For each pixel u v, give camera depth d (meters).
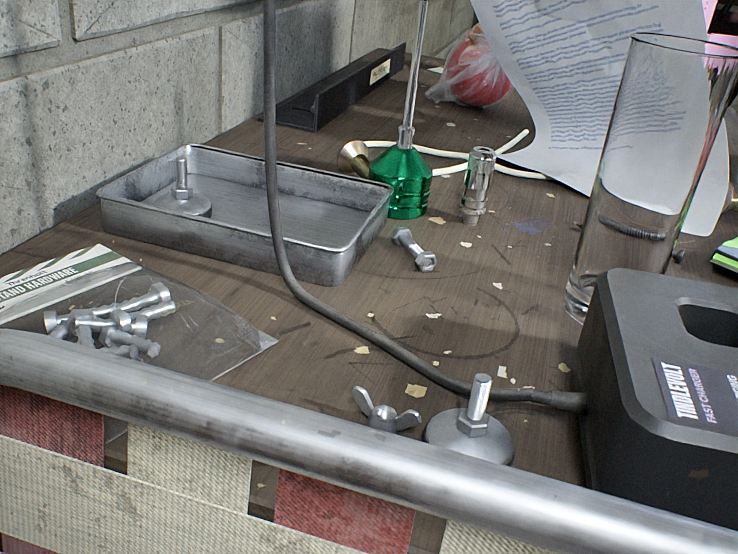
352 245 0.439
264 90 0.369
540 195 0.614
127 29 0.503
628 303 0.329
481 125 0.792
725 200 0.605
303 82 0.860
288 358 0.363
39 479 0.305
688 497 0.260
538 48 0.653
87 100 0.477
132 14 0.503
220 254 0.445
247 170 0.549
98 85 0.484
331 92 0.721
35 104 0.431
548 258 0.503
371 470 0.228
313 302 0.403
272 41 0.357
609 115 0.645
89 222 0.475
